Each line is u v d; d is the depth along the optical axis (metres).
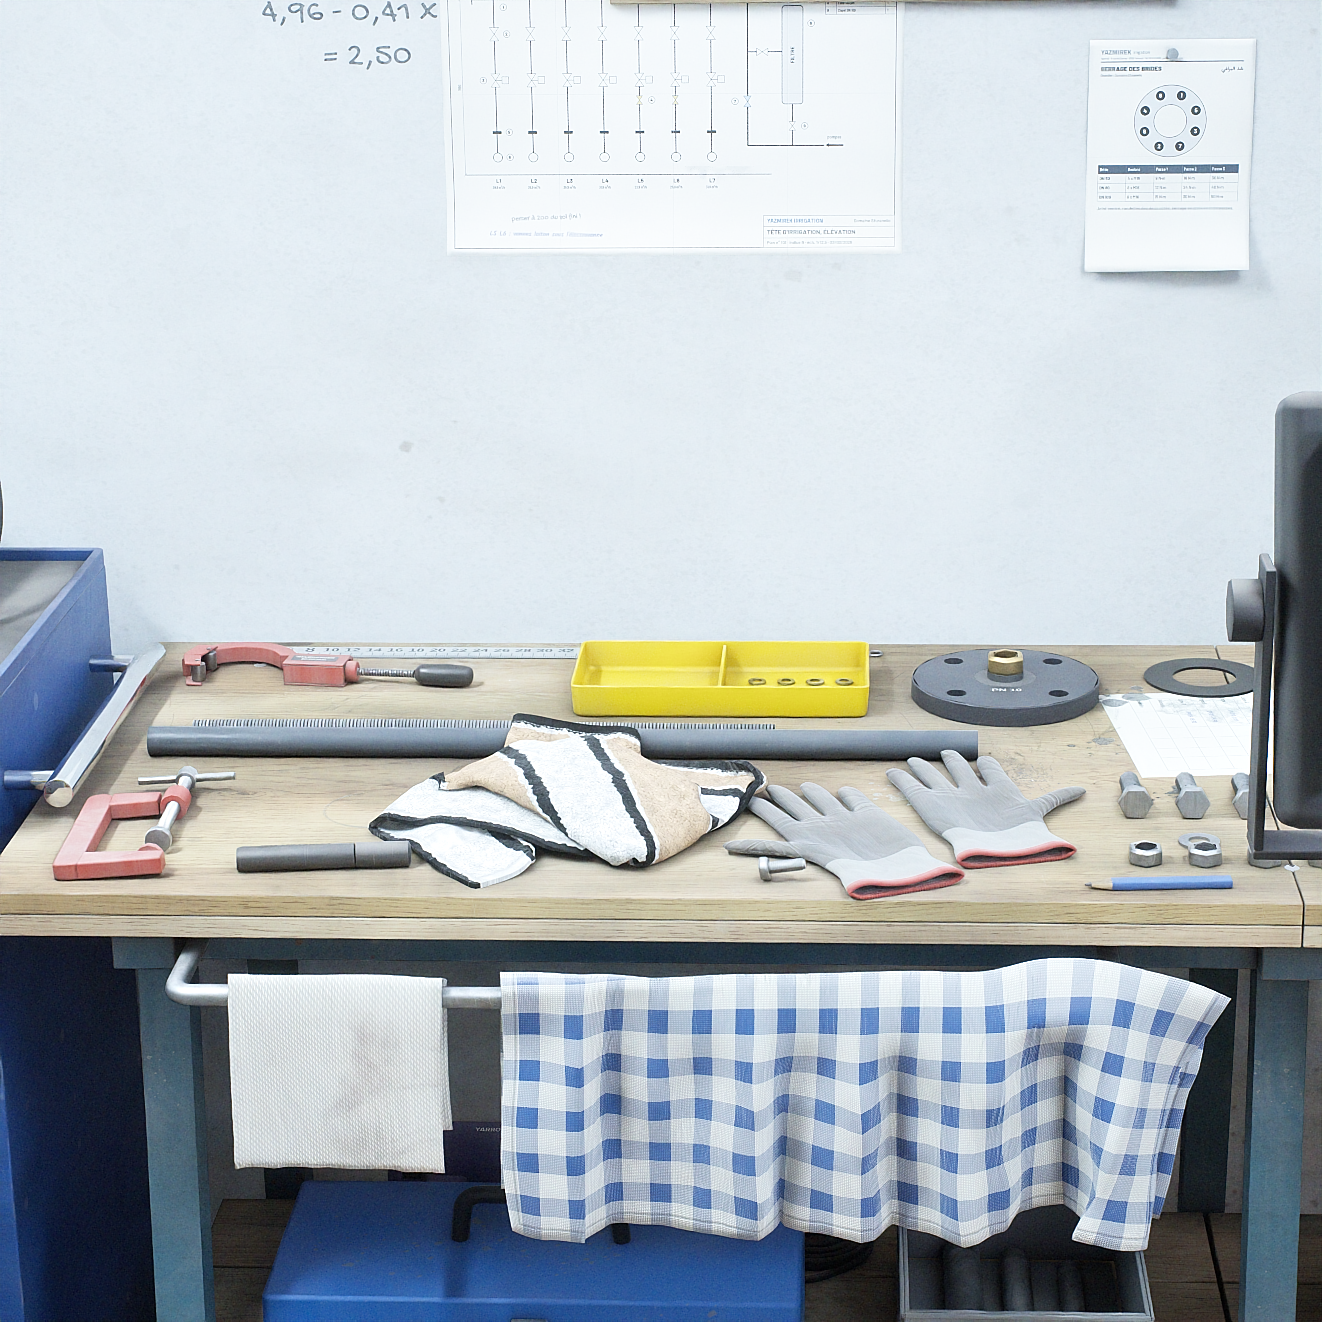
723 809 2.496
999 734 2.699
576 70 2.871
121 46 2.890
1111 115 2.854
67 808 2.565
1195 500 2.964
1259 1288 2.513
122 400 2.996
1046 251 2.898
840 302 2.925
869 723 2.731
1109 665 2.871
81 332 2.977
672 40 2.858
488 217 2.917
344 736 2.659
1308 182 2.864
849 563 3.003
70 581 2.792
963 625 3.016
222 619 3.059
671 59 2.863
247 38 2.881
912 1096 2.331
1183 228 2.882
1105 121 2.856
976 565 2.996
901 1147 2.351
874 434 2.962
